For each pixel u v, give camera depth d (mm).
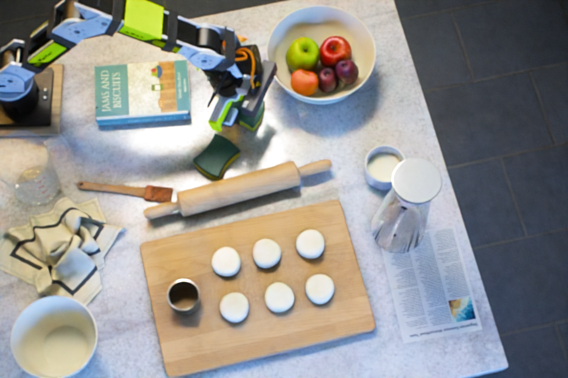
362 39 1875
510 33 3007
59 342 1725
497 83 2947
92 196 1832
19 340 1663
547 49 2988
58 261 1767
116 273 1780
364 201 1832
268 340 1717
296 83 1841
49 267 1776
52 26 1585
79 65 1927
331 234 1786
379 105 1901
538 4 3043
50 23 1594
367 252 1797
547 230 2785
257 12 1972
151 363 1724
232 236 1783
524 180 2838
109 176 1846
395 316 1756
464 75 2955
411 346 1737
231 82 1749
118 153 1863
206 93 1908
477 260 2753
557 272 2742
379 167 1833
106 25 1547
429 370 1723
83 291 1766
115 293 1767
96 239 1797
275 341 1716
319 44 1929
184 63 1892
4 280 1774
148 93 1869
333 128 1884
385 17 1969
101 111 1856
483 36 3002
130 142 1871
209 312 1734
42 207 1824
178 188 1839
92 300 1763
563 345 2670
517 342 2673
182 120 1887
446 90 2937
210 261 1766
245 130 1881
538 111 2915
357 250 1799
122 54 1936
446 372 1722
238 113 1862
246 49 1662
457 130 2892
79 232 1789
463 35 3003
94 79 1917
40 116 1859
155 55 1936
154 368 1721
